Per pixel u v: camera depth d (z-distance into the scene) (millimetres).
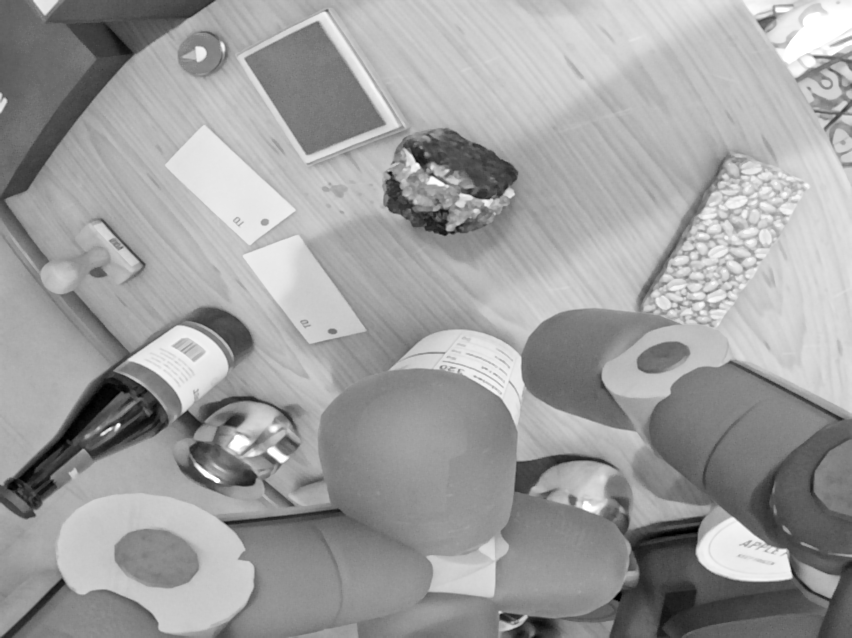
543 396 86
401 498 54
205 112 322
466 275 345
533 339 87
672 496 412
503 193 269
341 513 60
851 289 273
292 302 396
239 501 548
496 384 324
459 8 244
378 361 409
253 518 54
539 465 430
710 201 260
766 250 265
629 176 278
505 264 332
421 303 367
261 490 429
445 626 60
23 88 305
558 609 67
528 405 395
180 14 266
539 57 252
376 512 56
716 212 262
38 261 466
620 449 396
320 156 312
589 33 236
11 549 343
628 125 261
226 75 302
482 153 277
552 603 66
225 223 372
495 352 351
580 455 411
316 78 278
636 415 67
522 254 325
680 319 305
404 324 382
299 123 299
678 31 221
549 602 66
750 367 59
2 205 444
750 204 253
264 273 387
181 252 400
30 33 275
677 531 437
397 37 263
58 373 449
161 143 345
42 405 424
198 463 450
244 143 329
